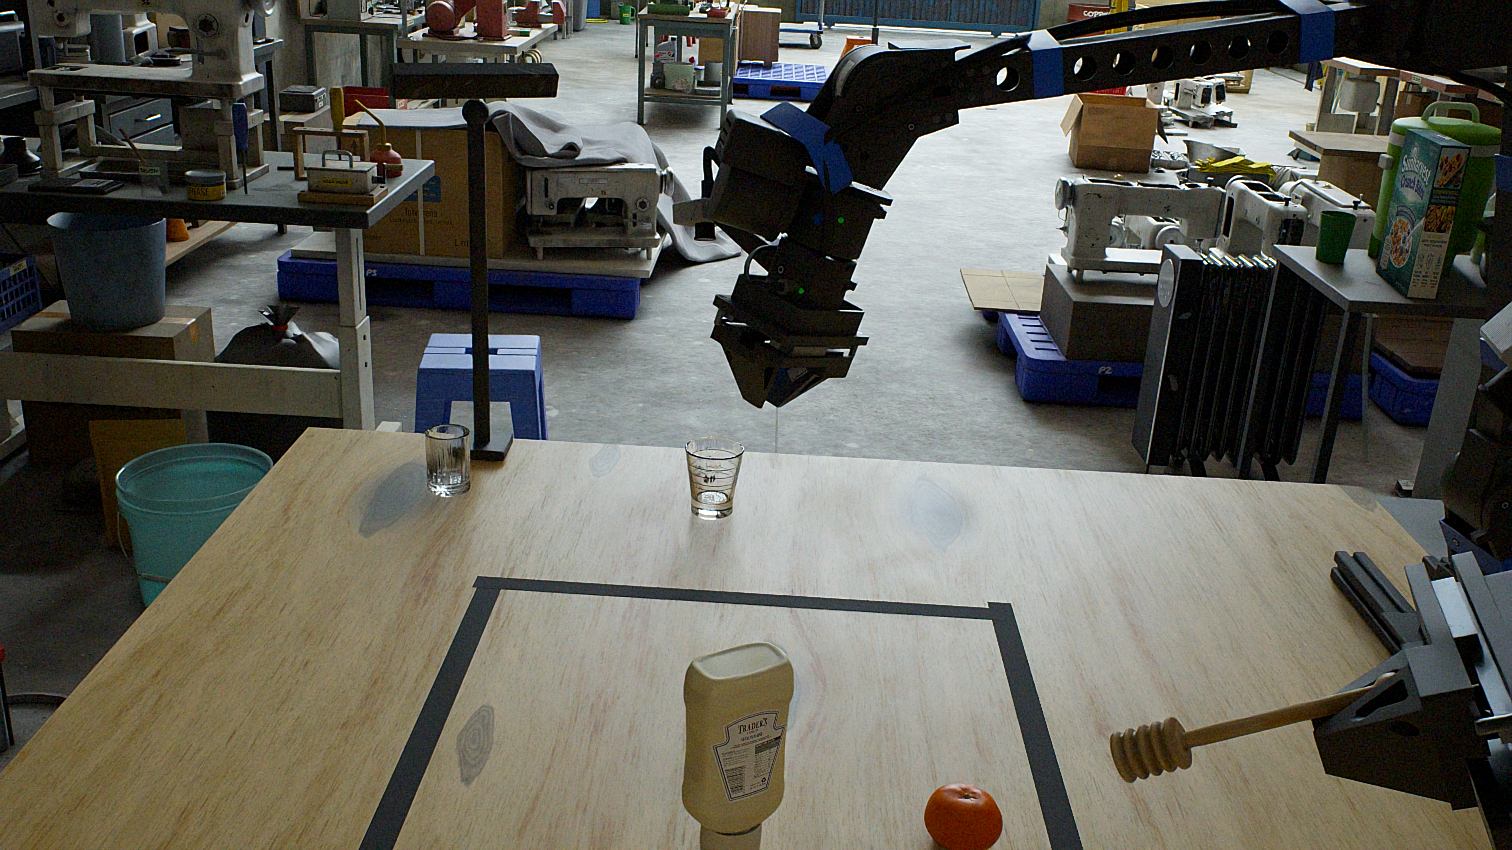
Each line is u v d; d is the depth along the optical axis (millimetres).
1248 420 3217
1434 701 450
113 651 1134
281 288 4988
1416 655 473
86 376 3407
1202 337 3706
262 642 1160
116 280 3428
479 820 957
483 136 1440
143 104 4523
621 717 1084
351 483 1468
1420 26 931
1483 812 460
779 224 940
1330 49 950
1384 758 478
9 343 4002
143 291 3484
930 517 1465
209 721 1050
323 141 6862
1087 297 4343
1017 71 934
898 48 914
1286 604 1323
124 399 3427
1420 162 2697
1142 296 4390
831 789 1012
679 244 5640
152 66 4684
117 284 3433
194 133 3299
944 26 16147
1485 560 1118
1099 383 4552
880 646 1208
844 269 961
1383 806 1028
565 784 1000
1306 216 4194
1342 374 2742
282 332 3566
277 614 1204
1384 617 1234
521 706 1091
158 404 3430
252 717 1058
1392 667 513
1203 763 1068
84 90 3114
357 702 1084
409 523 1385
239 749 1019
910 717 1106
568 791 993
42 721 2188
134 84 3077
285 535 1346
